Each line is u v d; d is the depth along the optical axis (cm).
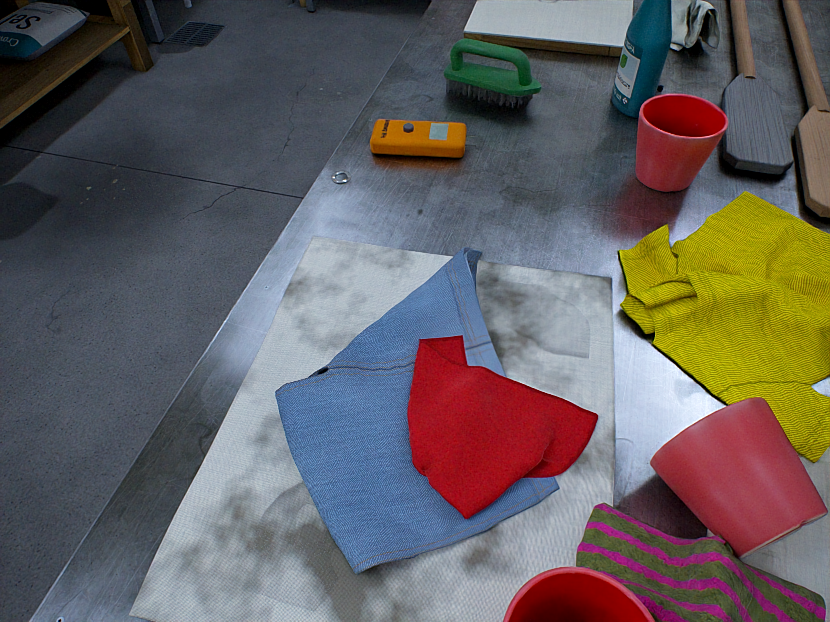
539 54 109.5
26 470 155.0
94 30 272.8
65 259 206.3
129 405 167.4
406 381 62.1
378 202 82.5
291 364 64.7
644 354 64.9
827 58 106.9
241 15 331.6
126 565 51.3
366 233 78.4
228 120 262.1
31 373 175.1
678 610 43.5
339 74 287.0
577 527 52.7
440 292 65.1
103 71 292.6
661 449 50.1
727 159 86.0
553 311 69.0
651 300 66.2
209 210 222.2
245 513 54.0
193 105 270.7
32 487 151.9
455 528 52.5
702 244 75.1
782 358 63.3
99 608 49.1
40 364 177.1
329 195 83.7
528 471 54.9
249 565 51.0
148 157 244.9
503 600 48.9
